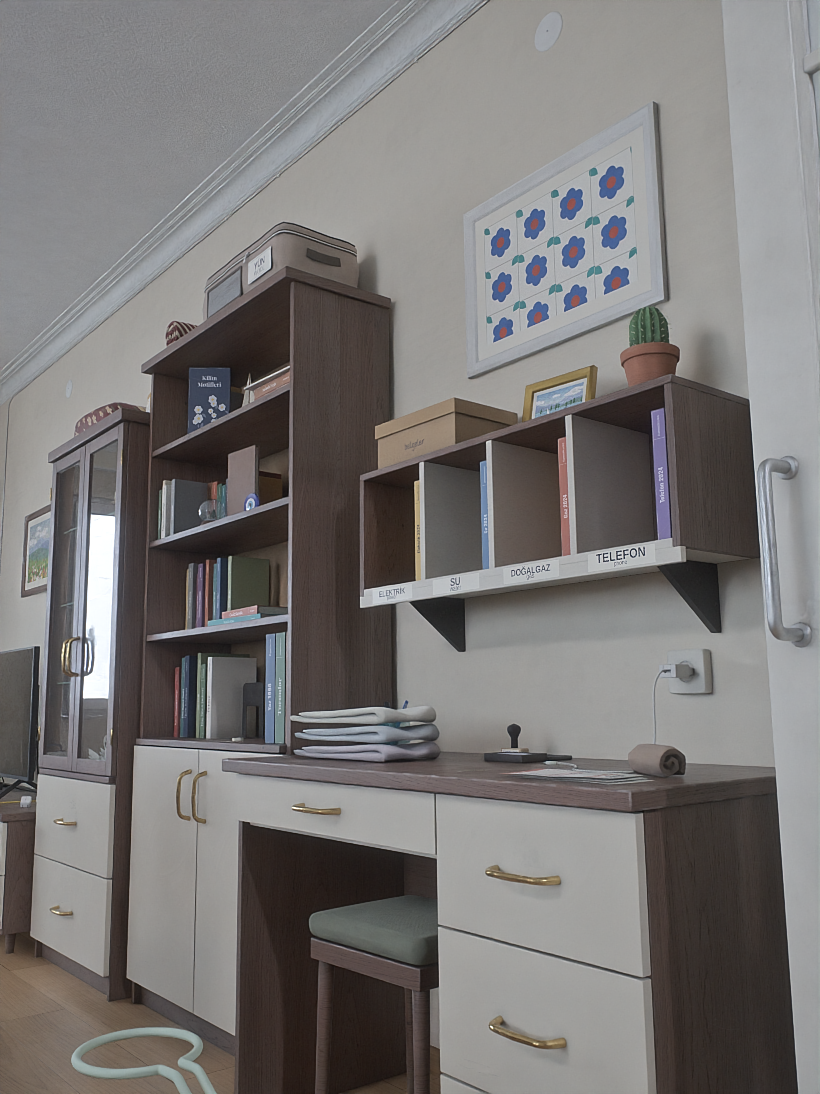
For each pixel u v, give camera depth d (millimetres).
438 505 2180
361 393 2609
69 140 3276
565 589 2118
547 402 2061
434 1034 2321
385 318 2697
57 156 3370
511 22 2434
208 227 3725
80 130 3220
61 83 2976
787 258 1180
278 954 2151
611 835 1316
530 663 2181
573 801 1346
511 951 1442
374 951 1840
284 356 3064
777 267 1191
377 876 2342
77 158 3384
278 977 2143
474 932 1508
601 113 2162
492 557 1963
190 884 2627
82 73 2930
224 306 2842
